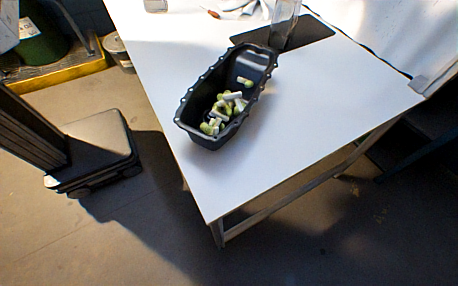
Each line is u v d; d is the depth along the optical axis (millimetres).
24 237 1189
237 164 609
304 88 782
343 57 889
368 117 713
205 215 530
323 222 1259
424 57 773
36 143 971
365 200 1336
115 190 1340
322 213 1287
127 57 1755
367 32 899
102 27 2182
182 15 1046
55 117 1645
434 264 1157
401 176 1431
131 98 1769
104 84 1853
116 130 1293
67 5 1927
